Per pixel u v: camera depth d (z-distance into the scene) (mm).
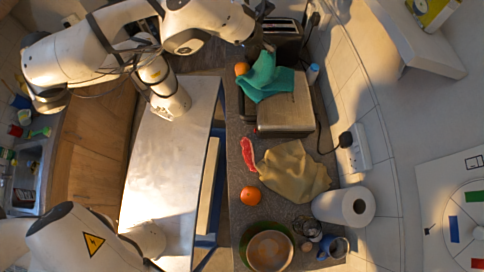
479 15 103
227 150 680
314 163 657
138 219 698
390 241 360
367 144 461
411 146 308
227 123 706
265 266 549
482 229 131
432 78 226
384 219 393
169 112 779
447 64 150
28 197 670
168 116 806
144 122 808
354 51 450
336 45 543
